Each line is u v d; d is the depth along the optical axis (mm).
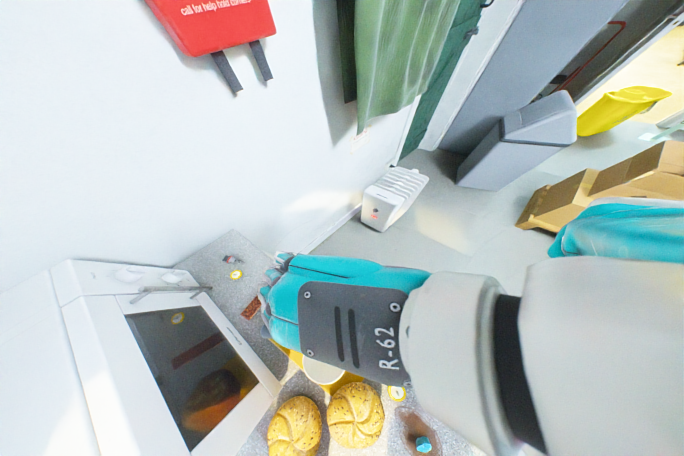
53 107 242
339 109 610
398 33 442
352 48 430
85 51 230
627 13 1576
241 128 430
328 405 331
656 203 109
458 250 1353
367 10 337
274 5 323
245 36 298
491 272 1242
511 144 1187
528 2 1005
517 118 1167
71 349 227
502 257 1294
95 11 218
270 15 301
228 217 598
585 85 2007
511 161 1301
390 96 604
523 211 1485
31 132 243
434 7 454
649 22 1554
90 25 221
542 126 1037
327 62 466
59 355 220
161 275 430
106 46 238
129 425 181
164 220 454
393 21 409
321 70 469
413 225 1513
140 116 303
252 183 569
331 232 1497
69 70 232
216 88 347
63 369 211
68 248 358
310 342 60
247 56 346
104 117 277
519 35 1112
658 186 883
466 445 307
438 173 1841
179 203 451
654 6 1492
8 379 210
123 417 184
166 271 457
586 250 89
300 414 317
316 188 862
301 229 1067
